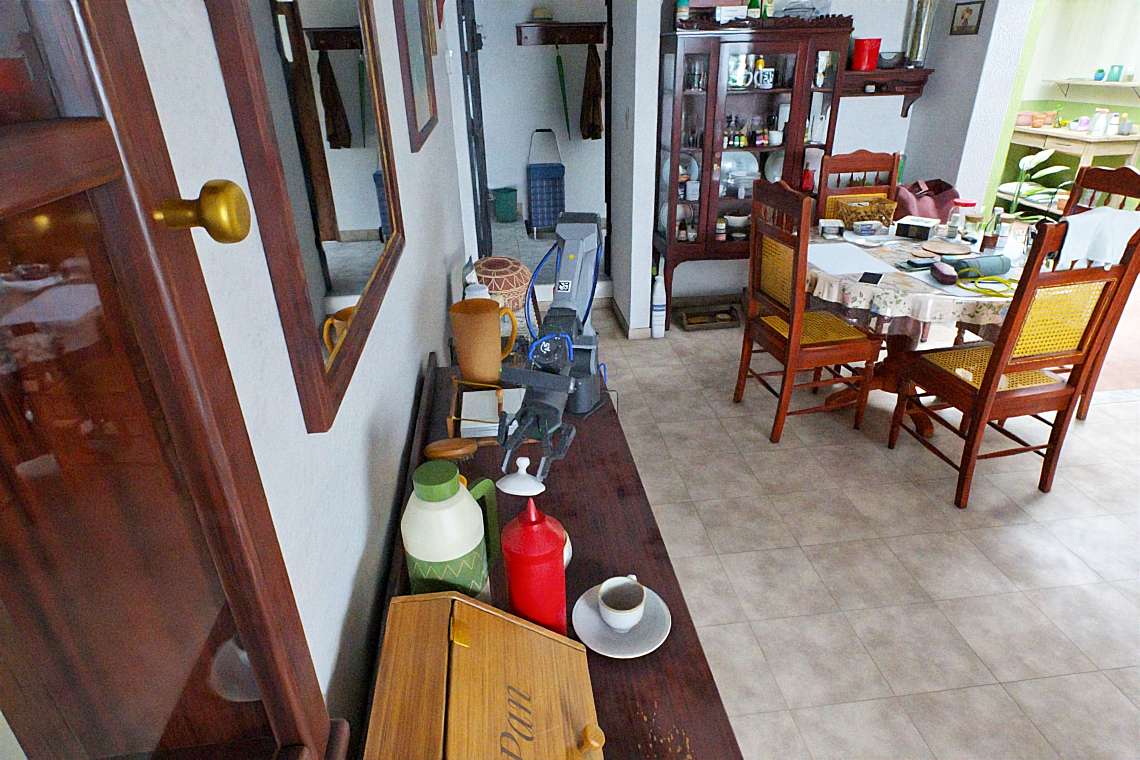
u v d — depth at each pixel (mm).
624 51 3569
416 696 650
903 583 2148
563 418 1452
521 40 5607
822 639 1953
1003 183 6762
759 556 2276
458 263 3422
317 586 681
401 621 736
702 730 782
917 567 2212
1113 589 2105
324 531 720
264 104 547
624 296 4083
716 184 3740
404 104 1676
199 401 211
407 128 1702
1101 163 5921
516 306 2590
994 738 1664
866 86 3982
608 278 4498
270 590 254
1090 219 2013
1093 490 2568
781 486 2635
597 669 862
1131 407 3138
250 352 547
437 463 813
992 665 1859
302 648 285
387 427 1130
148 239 187
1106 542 2302
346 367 772
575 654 817
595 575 1016
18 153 137
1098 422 3022
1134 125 5460
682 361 3705
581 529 1115
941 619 2011
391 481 1131
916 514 2461
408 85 1659
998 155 4440
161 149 194
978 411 2340
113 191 180
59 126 152
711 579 2183
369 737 612
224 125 527
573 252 1275
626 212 3831
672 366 3650
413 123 1699
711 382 3465
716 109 3563
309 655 294
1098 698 1759
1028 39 4126
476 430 1360
